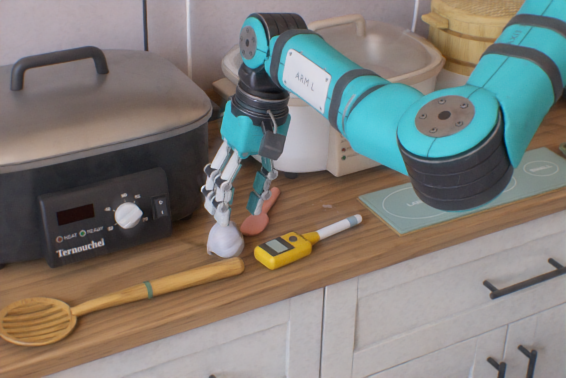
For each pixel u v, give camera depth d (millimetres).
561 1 967
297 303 1307
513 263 1511
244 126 1160
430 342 1485
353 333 1389
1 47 1437
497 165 889
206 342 1257
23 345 1115
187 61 1603
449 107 898
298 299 1305
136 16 1522
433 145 873
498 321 1547
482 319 1524
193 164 1306
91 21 1489
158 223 1272
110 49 1404
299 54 1058
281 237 1300
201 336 1248
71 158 1193
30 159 1170
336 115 1002
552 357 1680
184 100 1281
